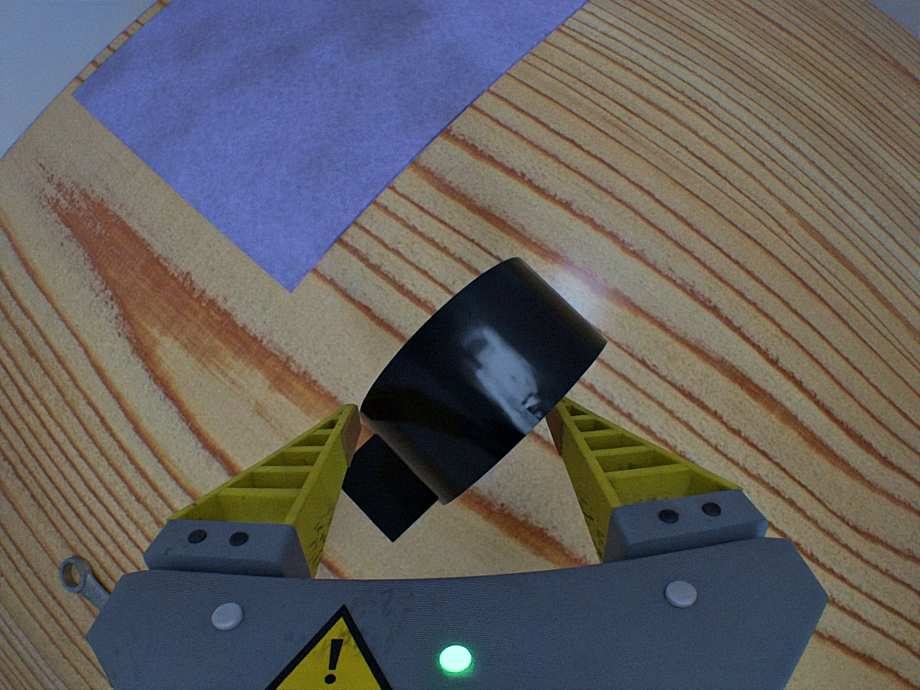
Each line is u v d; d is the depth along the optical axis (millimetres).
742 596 65
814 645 205
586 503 117
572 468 133
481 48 274
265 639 62
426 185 257
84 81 279
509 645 62
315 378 237
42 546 217
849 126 271
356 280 247
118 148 268
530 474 227
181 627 62
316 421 233
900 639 203
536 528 222
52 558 216
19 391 235
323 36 278
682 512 91
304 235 248
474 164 260
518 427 138
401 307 244
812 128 269
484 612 68
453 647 62
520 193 256
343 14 283
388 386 149
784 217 255
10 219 260
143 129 267
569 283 246
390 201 255
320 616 67
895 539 216
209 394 235
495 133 264
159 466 228
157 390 236
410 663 59
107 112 271
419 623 66
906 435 228
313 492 110
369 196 252
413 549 221
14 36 226
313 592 72
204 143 262
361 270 248
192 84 273
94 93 276
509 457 229
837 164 264
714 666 53
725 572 70
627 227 252
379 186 254
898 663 200
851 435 228
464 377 141
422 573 218
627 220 253
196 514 100
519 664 58
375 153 258
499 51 273
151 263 250
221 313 244
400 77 269
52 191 263
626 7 288
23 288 249
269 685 54
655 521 90
